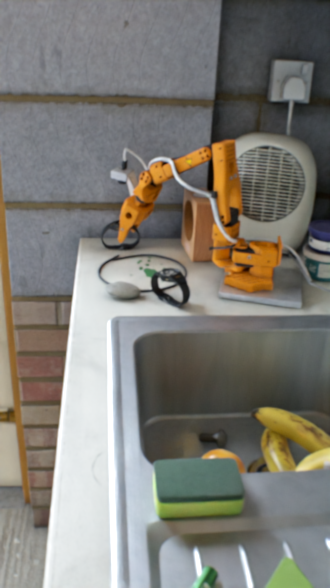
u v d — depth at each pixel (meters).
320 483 0.621
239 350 0.933
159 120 1.163
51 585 0.495
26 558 1.532
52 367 1.396
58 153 1.173
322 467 0.780
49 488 1.568
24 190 1.199
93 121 1.152
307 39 1.218
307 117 1.293
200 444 0.907
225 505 0.567
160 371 0.932
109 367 0.807
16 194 1.202
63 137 1.160
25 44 1.075
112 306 0.977
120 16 1.070
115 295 0.990
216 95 1.254
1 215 1.316
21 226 1.233
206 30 1.095
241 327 0.927
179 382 0.944
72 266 1.284
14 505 1.698
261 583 0.511
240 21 1.191
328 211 1.398
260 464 0.871
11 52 1.079
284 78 1.215
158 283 1.023
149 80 1.127
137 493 0.598
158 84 1.132
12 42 1.072
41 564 1.518
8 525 1.631
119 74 1.116
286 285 1.054
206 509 0.567
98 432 0.687
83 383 0.775
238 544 0.551
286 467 0.816
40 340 1.359
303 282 1.098
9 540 1.583
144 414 0.939
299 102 1.276
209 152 0.988
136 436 0.680
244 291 1.024
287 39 1.215
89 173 1.197
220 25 1.191
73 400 0.741
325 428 0.954
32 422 1.461
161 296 1.004
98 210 1.234
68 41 1.081
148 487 0.607
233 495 0.563
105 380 0.784
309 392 0.977
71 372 0.797
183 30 1.091
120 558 0.521
